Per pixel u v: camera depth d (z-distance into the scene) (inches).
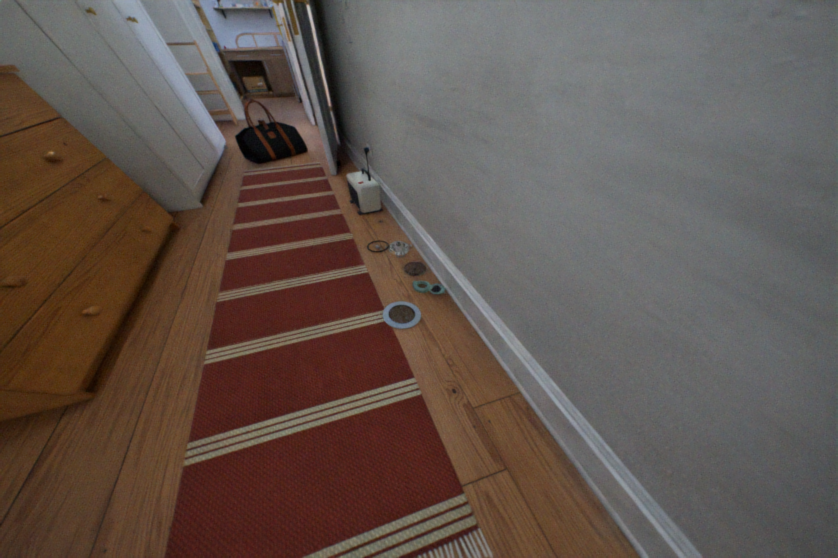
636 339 14.86
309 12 93.06
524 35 15.24
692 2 9.00
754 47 8.14
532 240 20.14
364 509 21.23
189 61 117.08
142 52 58.39
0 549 20.08
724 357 11.36
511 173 19.92
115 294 34.66
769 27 7.79
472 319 34.82
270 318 36.48
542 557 19.20
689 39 9.34
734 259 10.08
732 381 11.37
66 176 33.52
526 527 20.41
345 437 25.19
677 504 15.82
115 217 39.00
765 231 9.13
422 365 30.87
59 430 26.35
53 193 31.26
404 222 50.98
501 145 19.95
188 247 50.36
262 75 198.97
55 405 27.50
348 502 21.58
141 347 33.54
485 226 25.67
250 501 21.77
